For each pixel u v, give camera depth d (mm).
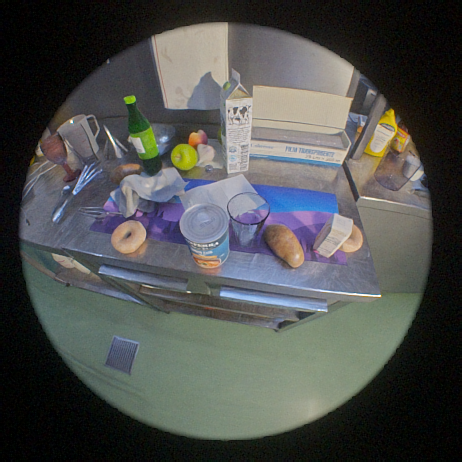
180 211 480
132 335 1091
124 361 1003
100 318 1146
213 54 422
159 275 457
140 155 506
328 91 512
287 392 903
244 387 930
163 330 1112
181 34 377
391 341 994
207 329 1115
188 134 701
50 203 552
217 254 347
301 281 369
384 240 644
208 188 530
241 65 501
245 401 888
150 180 436
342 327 1086
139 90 599
